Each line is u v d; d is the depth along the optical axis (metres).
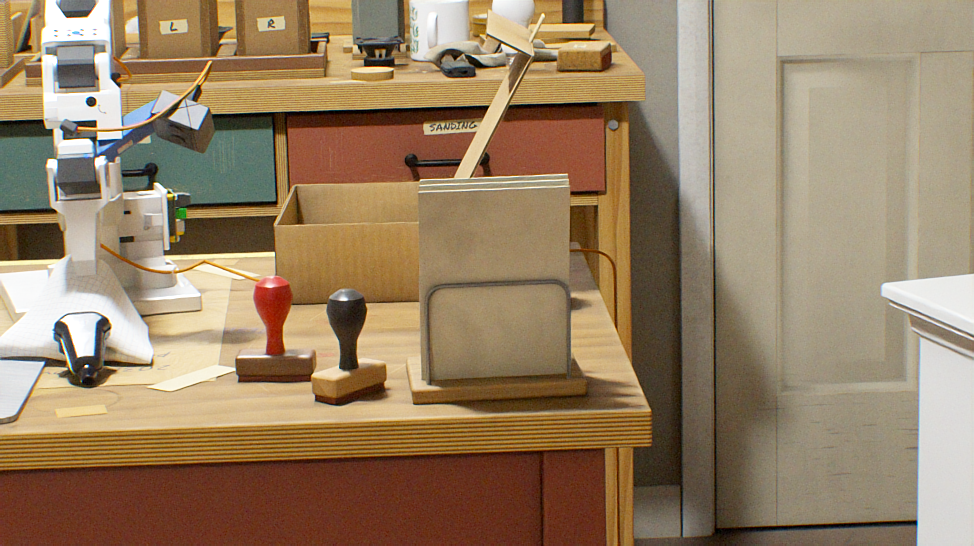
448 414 1.637
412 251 1.975
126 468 1.670
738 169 3.930
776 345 3.996
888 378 4.030
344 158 3.273
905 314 4.008
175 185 3.270
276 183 3.438
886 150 3.939
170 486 1.674
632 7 3.864
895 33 3.896
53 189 1.790
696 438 4.006
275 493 1.679
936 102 3.923
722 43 3.885
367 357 1.802
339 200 2.166
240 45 3.310
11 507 1.672
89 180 1.786
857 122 3.927
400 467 1.679
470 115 3.269
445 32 3.427
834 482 4.051
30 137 3.246
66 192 1.816
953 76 3.916
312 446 1.629
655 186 3.927
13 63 3.404
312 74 3.298
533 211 1.630
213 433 1.624
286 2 3.301
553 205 1.630
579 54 3.281
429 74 3.304
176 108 1.813
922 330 3.120
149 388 1.727
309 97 3.226
